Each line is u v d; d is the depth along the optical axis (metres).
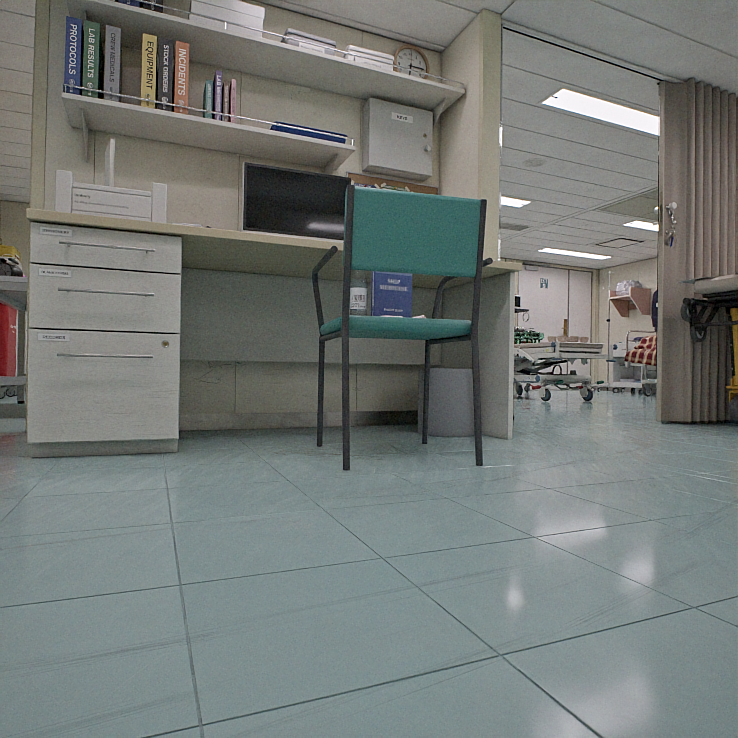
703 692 0.468
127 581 0.696
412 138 2.674
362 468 1.527
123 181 2.246
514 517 1.037
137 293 1.612
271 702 0.448
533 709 0.444
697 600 0.662
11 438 2.007
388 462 1.634
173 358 1.694
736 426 2.927
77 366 1.588
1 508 1.033
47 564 0.748
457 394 2.284
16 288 2.731
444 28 2.635
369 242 1.530
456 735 0.411
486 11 2.483
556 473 1.494
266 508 1.075
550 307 8.346
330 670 0.498
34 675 0.478
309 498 1.172
